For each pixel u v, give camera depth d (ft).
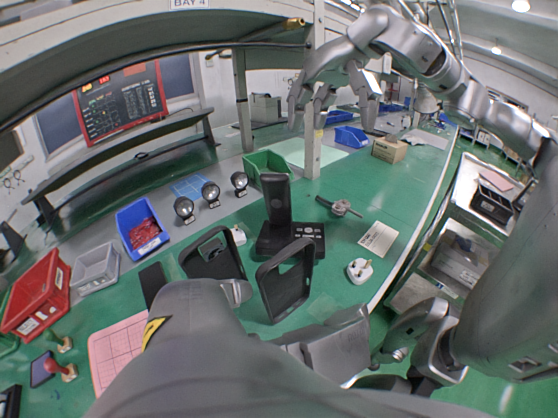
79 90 3.511
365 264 1.045
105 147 1.600
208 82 7.095
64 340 0.480
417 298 2.820
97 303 0.830
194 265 0.699
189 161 2.609
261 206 1.660
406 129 4.108
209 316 0.177
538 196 0.295
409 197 1.721
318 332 0.235
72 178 1.959
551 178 0.230
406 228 1.381
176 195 1.858
